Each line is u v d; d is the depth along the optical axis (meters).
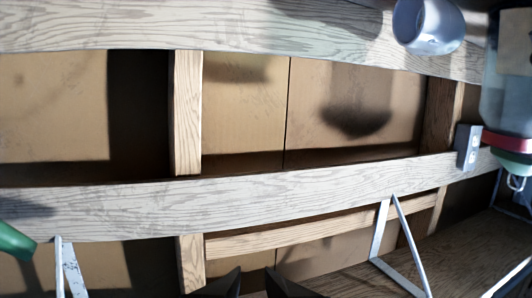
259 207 0.400
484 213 0.744
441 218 0.817
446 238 0.623
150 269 0.473
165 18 0.293
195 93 0.352
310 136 0.538
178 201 0.352
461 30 0.275
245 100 0.472
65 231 0.299
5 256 0.357
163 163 0.442
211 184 0.364
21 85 0.326
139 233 0.340
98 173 0.404
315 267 0.630
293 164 0.537
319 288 0.473
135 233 0.338
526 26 0.227
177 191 0.348
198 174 0.378
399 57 0.437
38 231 0.284
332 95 0.536
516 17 0.233
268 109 0.492
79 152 0.385
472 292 0.421
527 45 0.230
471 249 0.563
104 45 0.274
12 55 0.311
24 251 0.157
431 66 0.474
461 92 0.571
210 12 0.311
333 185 0.444
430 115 0.637
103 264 0.435
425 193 0.614
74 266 0.325
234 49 0.333
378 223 0.536
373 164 0.469
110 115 0.394
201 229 0.373
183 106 0.350
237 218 0.390
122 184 0.320
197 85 0.350
